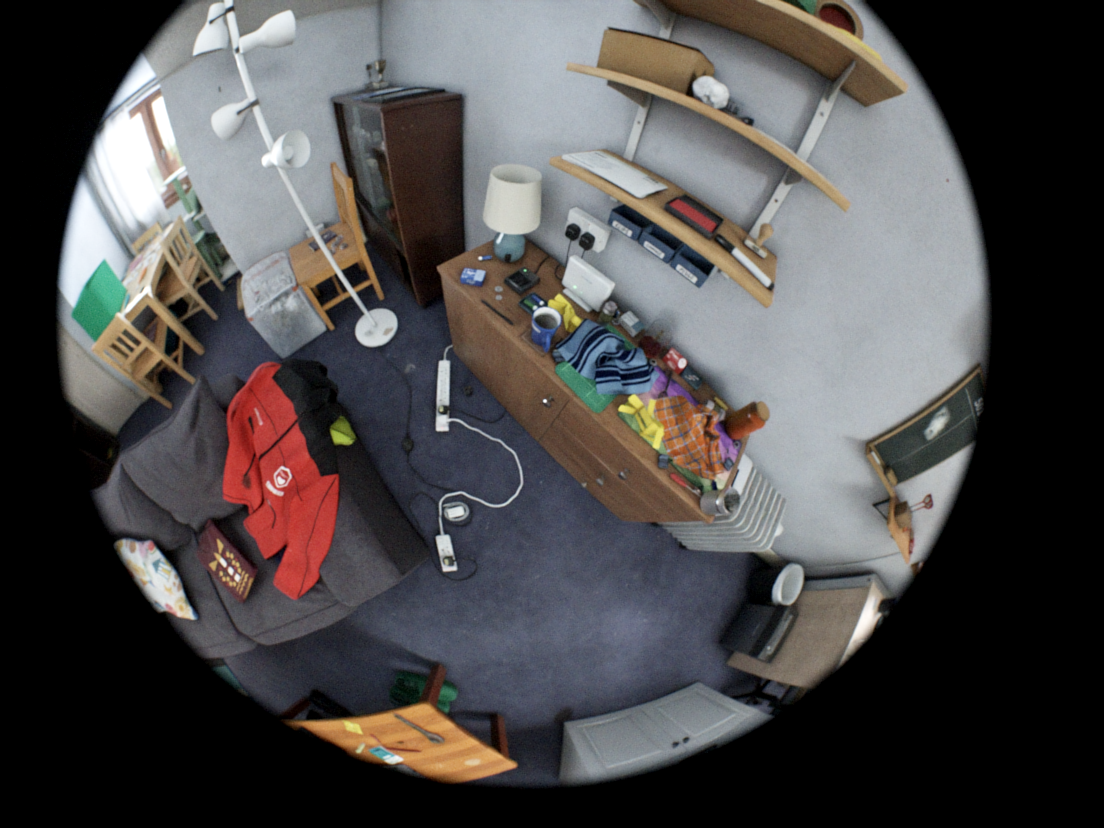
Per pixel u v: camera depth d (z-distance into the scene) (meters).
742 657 0.402
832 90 0.164
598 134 0.656
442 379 1.413
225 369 1.195
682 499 0.567
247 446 0.559
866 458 0.347
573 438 0.884
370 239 1.925
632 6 0.344
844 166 0.243
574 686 0.506
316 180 1.415
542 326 0.830
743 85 0.320
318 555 0.468
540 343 0.794
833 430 0.454
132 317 0.562
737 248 0.438
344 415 1.139
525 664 0.598
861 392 0.359
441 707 0.347
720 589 0.788
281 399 0.678
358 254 1.368
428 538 0.953
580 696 0.459
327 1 0.560
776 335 0.548
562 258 1.051
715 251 0.411
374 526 0.627
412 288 1.673
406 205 1.107
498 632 0.706
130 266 0.661
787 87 0.250
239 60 0.270
